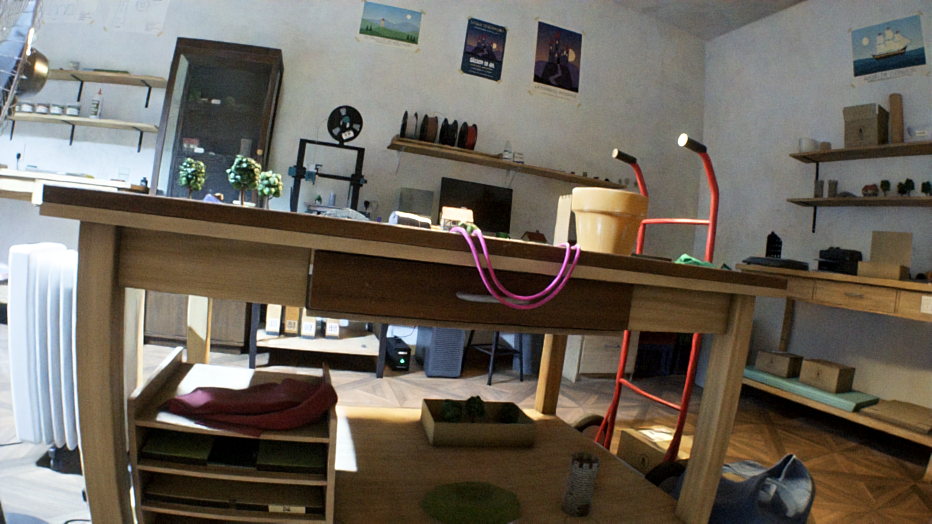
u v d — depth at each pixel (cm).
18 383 95.4
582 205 84.2
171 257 60.8
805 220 287.9
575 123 350.7
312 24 287.8
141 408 64.9
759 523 93.8
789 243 299.7
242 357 251.2
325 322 271.3
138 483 61.5
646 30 368.4
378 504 93.0
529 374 305.3
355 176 274.8
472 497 95.0
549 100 343.0
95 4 239.2
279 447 75.1
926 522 108.0
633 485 112.8
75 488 96.4
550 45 340.9
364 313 68.2
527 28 334.7
